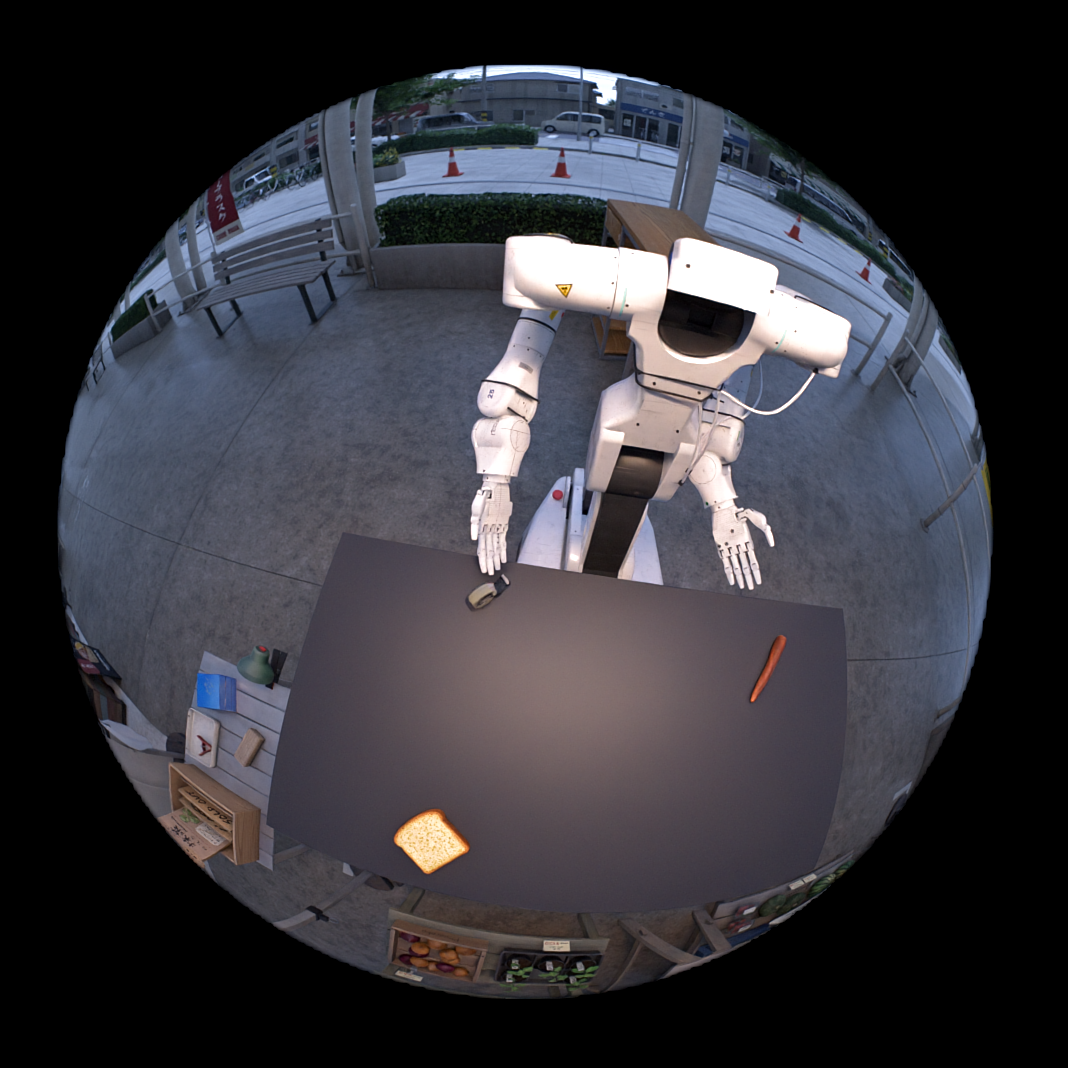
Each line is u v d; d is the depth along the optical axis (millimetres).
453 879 534
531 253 416
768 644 753
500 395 679
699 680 723
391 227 2426
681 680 725
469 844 566
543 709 702
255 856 600
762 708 687
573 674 734
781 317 381
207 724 790
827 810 545
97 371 3499
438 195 2320
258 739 769
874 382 2464
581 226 2300
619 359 2391
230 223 2101
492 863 555
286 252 2371
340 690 705
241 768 749
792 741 645
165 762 1003
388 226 2415
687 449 673
